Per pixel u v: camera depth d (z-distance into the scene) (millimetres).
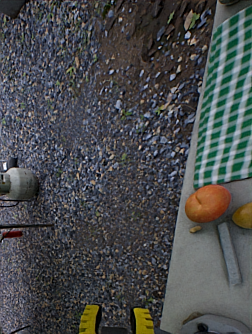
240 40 444
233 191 491
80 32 1525
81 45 1544
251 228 461
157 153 1264
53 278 2359
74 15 1539
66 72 1688
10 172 2048
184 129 1144
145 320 230
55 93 1816
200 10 1027
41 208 2281
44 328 2734
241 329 499
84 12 1483
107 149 1520
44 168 2118
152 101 1242
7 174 2040
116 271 1664
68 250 2072
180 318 636
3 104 2483
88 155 1660
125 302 1650
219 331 524
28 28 1929
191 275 590
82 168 1732
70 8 1552
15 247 2936
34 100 2042
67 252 2079
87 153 1671
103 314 1858
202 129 511
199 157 522
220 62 471
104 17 1382
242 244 495
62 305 2321
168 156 1220
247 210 450
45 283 2505
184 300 617
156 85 1209
